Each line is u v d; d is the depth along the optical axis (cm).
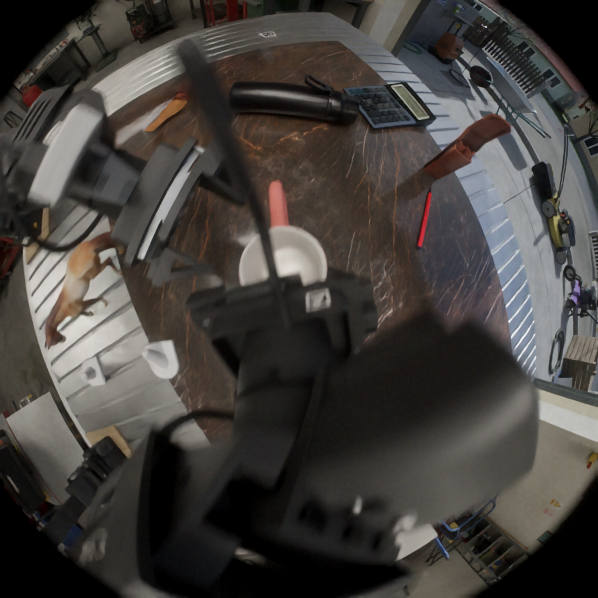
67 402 31.8
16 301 95.2
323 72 39.1
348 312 12.3
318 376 7.9
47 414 53.9
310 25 39.5
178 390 35.5
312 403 6.6
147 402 34.8
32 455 33.6
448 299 40.9
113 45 88.1
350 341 13.9
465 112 143.3
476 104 147.7
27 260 29.4
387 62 41.6
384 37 67.7
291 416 8.1
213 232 36.6
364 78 40.2
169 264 16.7
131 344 34.8
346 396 5.9
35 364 98.2
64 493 37.2
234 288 15.7
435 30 111.2
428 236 40.6
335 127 39.0
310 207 38.2
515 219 145.4
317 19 39.9
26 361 95.8
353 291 13.8
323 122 38.8
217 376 36.3
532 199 152.7
